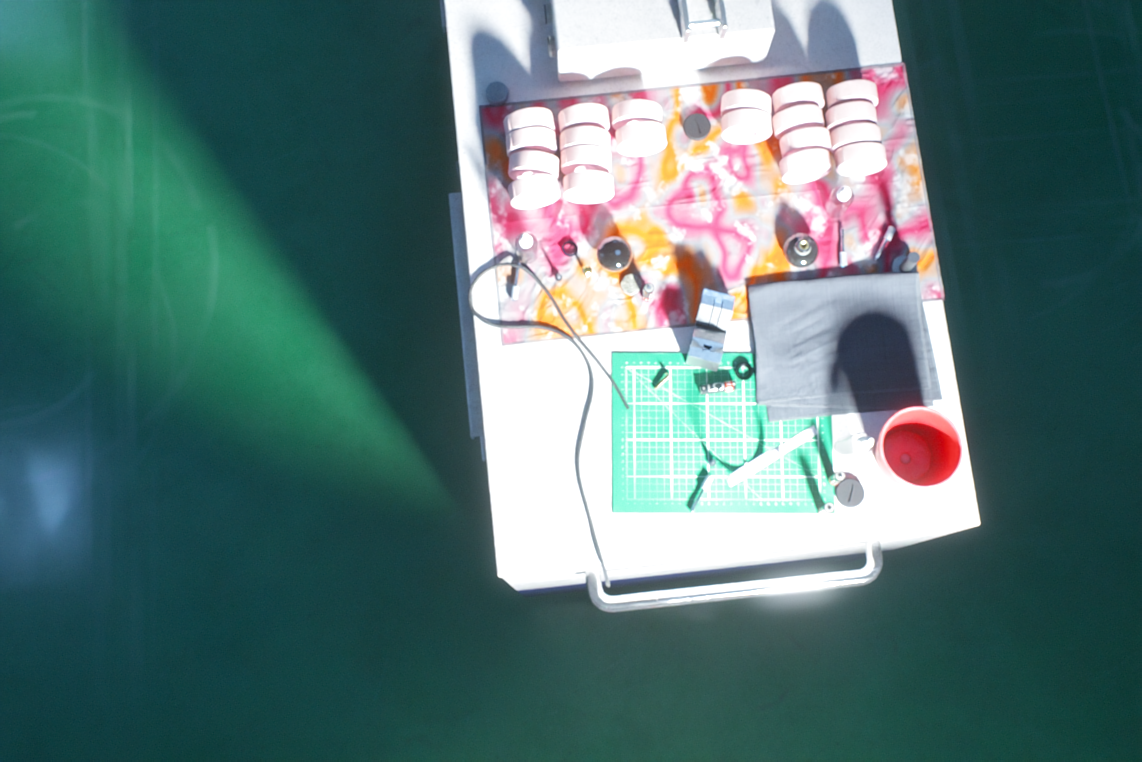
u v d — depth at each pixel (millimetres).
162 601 2707
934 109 2925
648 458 1755
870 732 2649
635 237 1821
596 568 1789
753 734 2649
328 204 2883
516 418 1770
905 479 1743
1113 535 2729
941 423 1686
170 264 2856
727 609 2700
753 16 1773
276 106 2931
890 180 1837
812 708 2659
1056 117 2920
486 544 2729
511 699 2665
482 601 2705
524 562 1730
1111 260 2852
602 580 2177
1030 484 2752
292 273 2851
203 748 2647
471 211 1831
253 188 2892
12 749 2647
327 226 2873
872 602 2703
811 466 1753
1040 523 2735
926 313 1798
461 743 2647
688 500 1744
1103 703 2660
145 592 2711
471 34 1886
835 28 1886
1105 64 2946
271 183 2894
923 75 2942
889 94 1864
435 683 2672
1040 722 2652
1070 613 2697
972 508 1743
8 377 2805
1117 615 2696
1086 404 2786
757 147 1848
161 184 2894
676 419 1766
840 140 1790
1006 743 2644
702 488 1737
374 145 2911
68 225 2875
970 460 2763
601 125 1809
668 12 1775
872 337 1787
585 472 1755
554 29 1798
